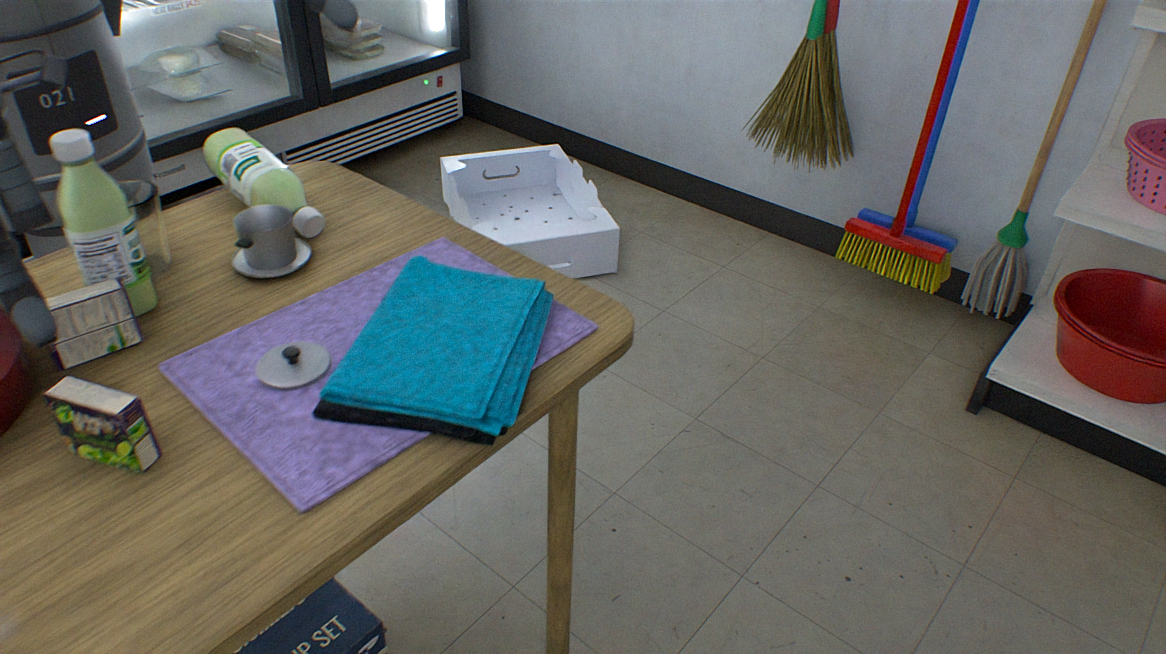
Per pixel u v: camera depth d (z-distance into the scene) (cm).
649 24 256.7
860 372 204.9
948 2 198.2
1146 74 172.9
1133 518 168.2
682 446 182.8
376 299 96.5
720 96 251.0
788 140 225.8
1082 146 192.6
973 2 185.9
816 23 203.7
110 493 72.5
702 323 220.5
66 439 75.3
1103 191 165.2
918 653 143.2
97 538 68.5
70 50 134.5
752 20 233.6
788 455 181.3
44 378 84.7
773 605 150.5
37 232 153.9
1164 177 153.3
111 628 61.8
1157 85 172.5
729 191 263.5
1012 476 177.4
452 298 91.3
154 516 70.5
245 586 65.1
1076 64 177.7
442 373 80.7
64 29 132.6
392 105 286.1
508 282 93.7
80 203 84.1
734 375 203.1
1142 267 189.5
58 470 74.5
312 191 118.8
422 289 92.3
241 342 89.4
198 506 71.5
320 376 84.4
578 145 298.4
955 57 193.5
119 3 145.3
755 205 259.3
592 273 236.8
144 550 67.6
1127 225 155.5
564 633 128.1
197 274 100.8
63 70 72.2
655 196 279.2
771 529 164.6
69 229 85.6
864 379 202.8
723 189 264.7
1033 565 158.5
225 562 66.9
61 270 101.0
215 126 236.8
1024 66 193.4
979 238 218.2
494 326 87.2
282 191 107.2
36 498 71.8
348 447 76.9
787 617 148.6
